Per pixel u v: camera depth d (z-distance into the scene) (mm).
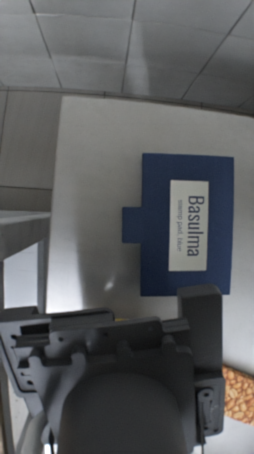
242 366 313
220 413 190
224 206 283
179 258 283
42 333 169
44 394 158
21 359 157
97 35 747
